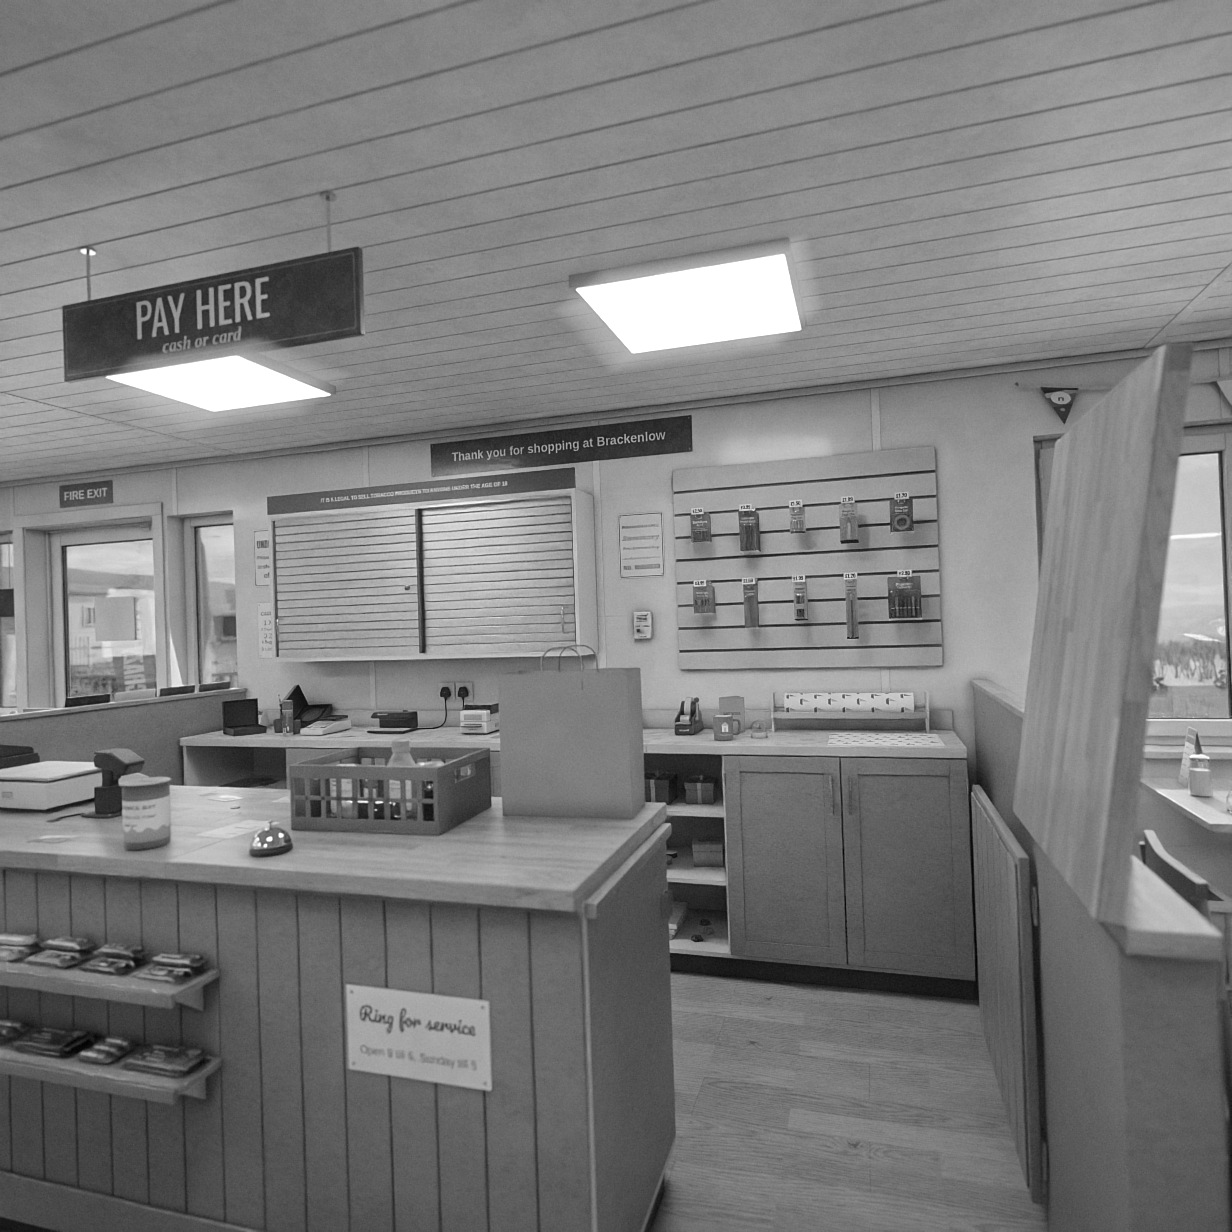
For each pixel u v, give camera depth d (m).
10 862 1.764
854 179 1.791
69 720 3.319
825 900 2.922
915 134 1.626
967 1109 2.216
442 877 1.464
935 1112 2.207
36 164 1.626
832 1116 2.205
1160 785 2.817
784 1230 1.800
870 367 3.145
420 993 1.487
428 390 3.250
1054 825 1.408
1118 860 1.127
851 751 2.894
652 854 1.781
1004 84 1.480
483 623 3.621
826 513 3.354
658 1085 1.843
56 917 1.762
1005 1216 1.820
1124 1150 1.160
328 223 1.773
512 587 3.578
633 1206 1.629
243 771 4.165
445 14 1.266
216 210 1.825
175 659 4.448
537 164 1.686
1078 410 3.093
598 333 2.678
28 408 3.311
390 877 1.479
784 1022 2.726
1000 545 3.175
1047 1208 1.733
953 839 2.789
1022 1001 1.742
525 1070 1.428
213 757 3.978
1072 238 2.108
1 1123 1.812
